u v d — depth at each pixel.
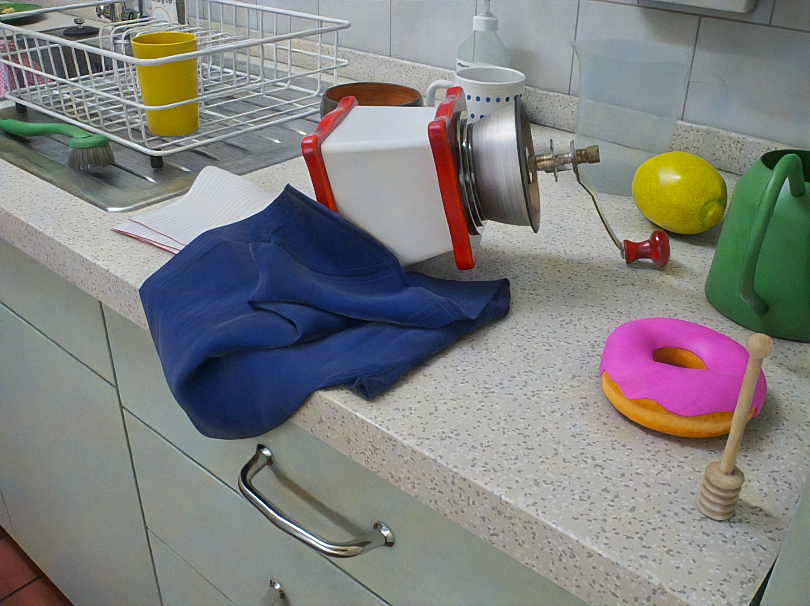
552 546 0.419
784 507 0.425
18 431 1.090
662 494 0.434
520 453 0.463
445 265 0.674
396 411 0.496
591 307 0.615
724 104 0.873
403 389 0.517
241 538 0.722
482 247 0.707
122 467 0.862
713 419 0.458
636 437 0.477
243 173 0.857
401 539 0.548
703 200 0.693
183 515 0.795
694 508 0.424
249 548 0.719
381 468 0.497
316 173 0.572
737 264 0.585
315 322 0.554
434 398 0.509
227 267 0.639
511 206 0.578
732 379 0.466
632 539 0.404
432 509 0.511
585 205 0.797
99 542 1.024
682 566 0.389
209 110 1.087
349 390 0.515
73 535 1.096
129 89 1.084
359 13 1.180
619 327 0.520
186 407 0.570
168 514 0.822
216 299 0.612
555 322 0.595
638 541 0.403
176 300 0.608
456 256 0.590
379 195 0.583
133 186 0.835
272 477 0.639
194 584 0.847
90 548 1.063
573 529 0.410
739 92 0.857
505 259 0.686
